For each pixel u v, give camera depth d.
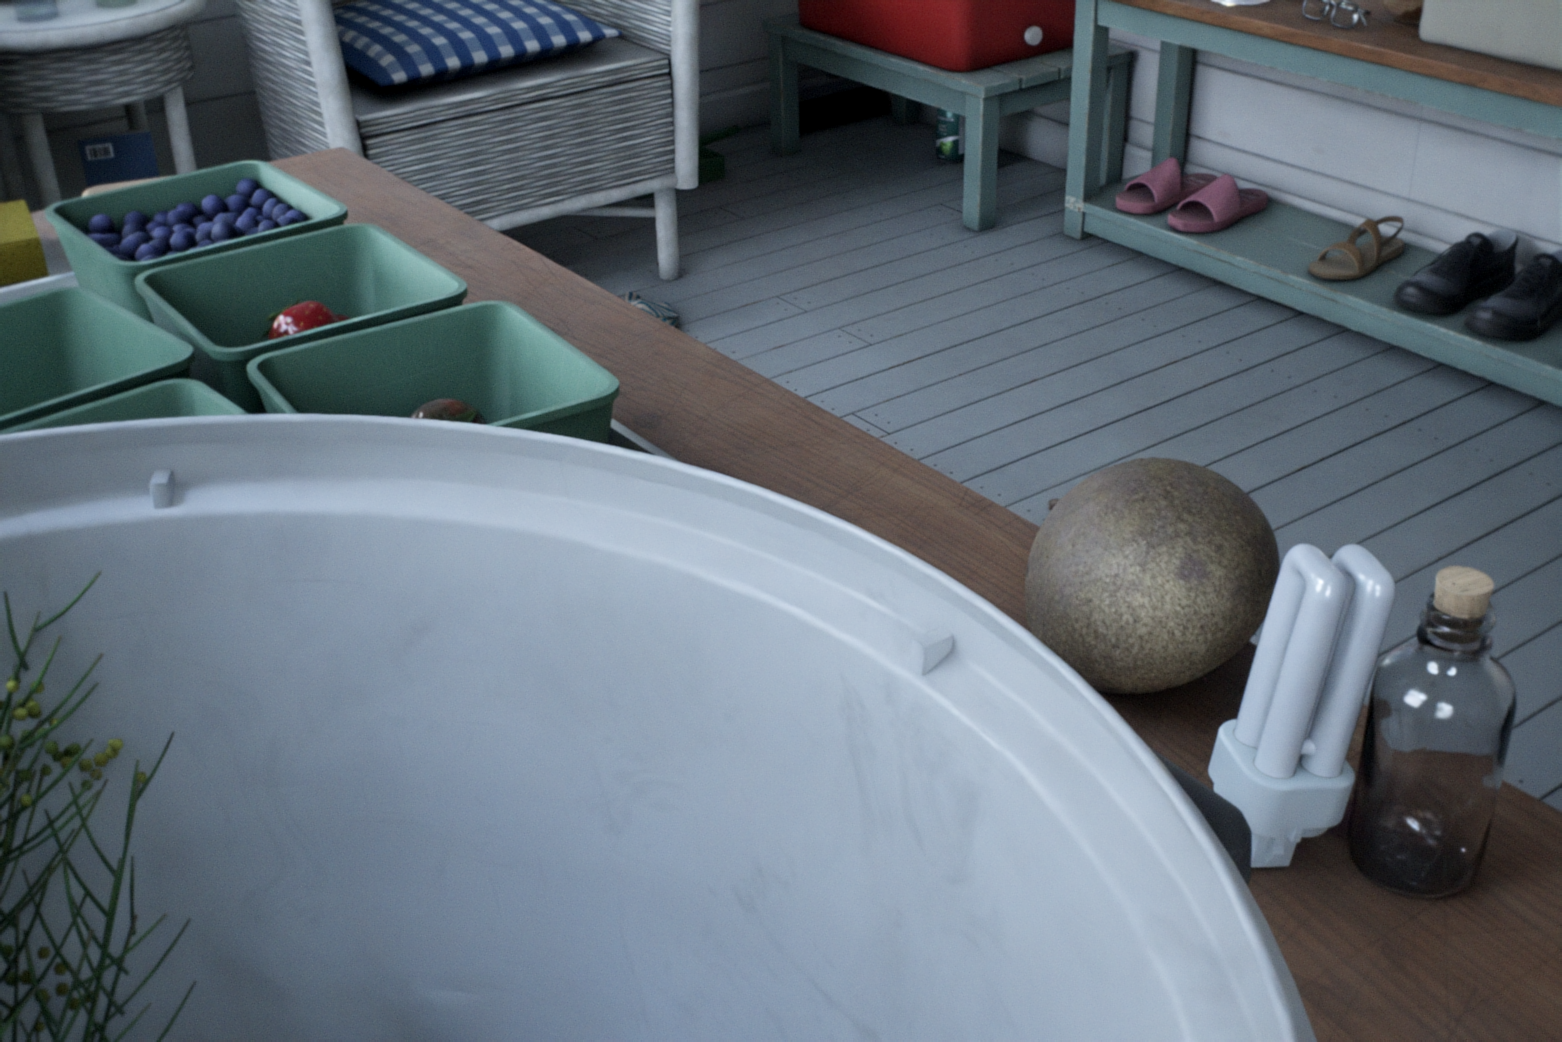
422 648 0.288
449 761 0.296
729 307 3.040
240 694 0.294
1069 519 0.599
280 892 0.309
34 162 2.678
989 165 3.284
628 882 0.291
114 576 0.284
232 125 3.266
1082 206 3.249
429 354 0.766
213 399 0.694
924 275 3.154
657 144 3.014
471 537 0.278
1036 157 3.702
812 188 3.580
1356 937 0.514
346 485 0.284
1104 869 0.202
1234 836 0.218
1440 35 2.623
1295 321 2.930
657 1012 0.298
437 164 2.780
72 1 2.700
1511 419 2.603
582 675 0.280
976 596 0.227
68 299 0.801
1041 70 3.270
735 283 3.138
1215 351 2.832
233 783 0.300
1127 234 3.189
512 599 0.280
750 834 0.271
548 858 0.297
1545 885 0.532
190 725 0.295
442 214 1.084
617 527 0.271
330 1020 0.319
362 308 0.879
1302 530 2.326
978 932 0.233
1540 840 0.550
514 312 0.765
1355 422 2.598
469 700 0.290
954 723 0.230
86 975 0.307
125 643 0.288
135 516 0.281
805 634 0.251
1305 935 0.516
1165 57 3.272
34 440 0.276
